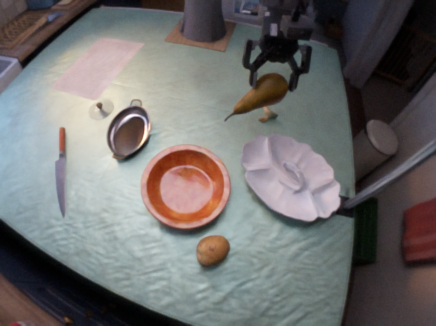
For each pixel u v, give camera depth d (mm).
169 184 625
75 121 776
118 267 509
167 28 1102
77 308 632
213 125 743
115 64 947
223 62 926
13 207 593
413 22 1818
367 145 1144
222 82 856
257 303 448
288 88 459
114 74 908
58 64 984
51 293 648
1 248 761
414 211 728
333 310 410
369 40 1675
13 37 1094
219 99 807
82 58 993
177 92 833
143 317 904
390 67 1967
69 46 1069
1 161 689
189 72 894
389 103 1910
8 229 1123
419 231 638
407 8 1173
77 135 740
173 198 602
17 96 878
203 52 969
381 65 2016
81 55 1009
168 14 1196
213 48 971
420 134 897
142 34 1079
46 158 692
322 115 755
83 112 798
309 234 532
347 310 978
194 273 499
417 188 829
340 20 2616
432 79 819
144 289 479
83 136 737
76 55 1013
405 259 669
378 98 1950
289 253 510
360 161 1233
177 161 655
